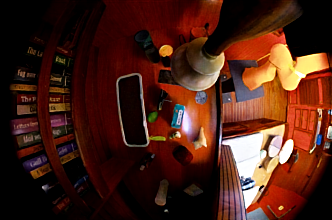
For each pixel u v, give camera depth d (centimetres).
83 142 18.0
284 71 22.0
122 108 46.0
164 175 46.6
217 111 41.8
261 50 49.4
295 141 78.7
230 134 78.2
